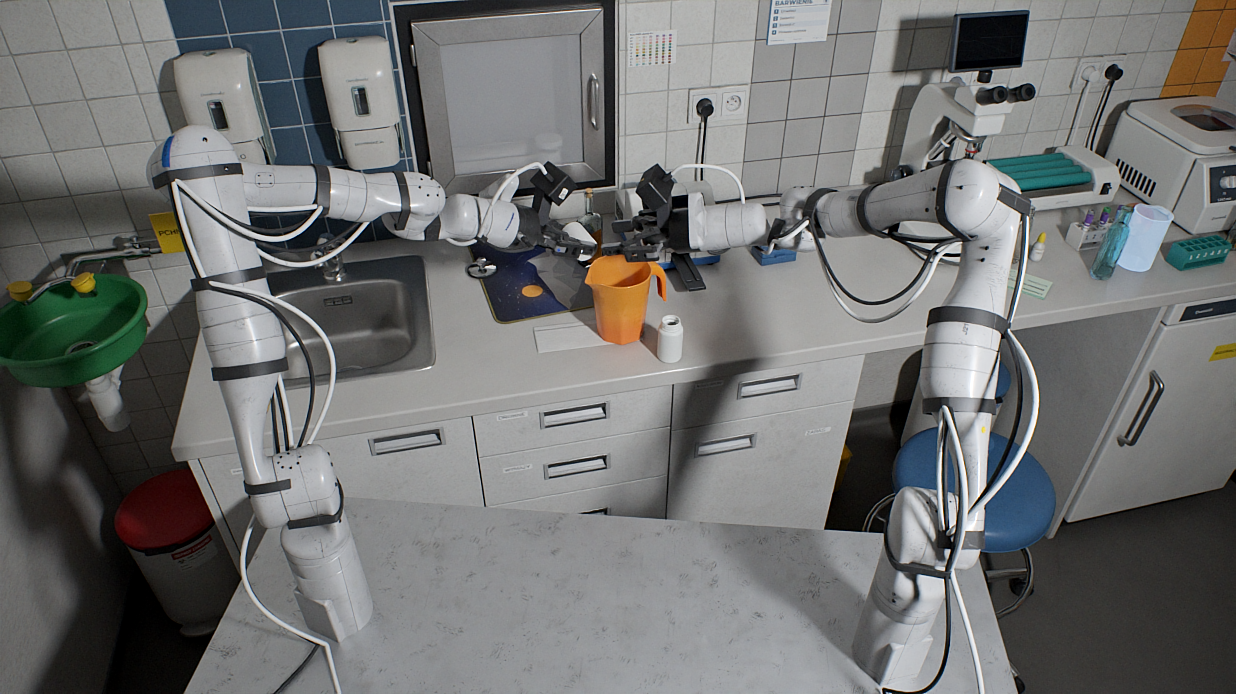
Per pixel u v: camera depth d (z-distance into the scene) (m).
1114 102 2.223
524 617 1.268
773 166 2.101
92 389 1.753
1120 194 2.164
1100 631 2.171
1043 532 1.829
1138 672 2.077
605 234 1.997
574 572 1.333
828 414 1.848
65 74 1.596
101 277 1.772
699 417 1.759
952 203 1.045
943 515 0.992
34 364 1.542
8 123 1.624
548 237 1.387
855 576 1.325
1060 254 1.933
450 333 1.696
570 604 1.286
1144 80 2.202
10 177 1.688
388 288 1.852
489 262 1.881
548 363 1.622
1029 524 1.800
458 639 1.238
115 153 1.710
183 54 1.627
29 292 1.610
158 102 1.670
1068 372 2.231
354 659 1.211
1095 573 2.315
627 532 1.395
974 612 1.272
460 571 1.334
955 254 1.161
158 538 1.953
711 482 1.896
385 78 1.647
